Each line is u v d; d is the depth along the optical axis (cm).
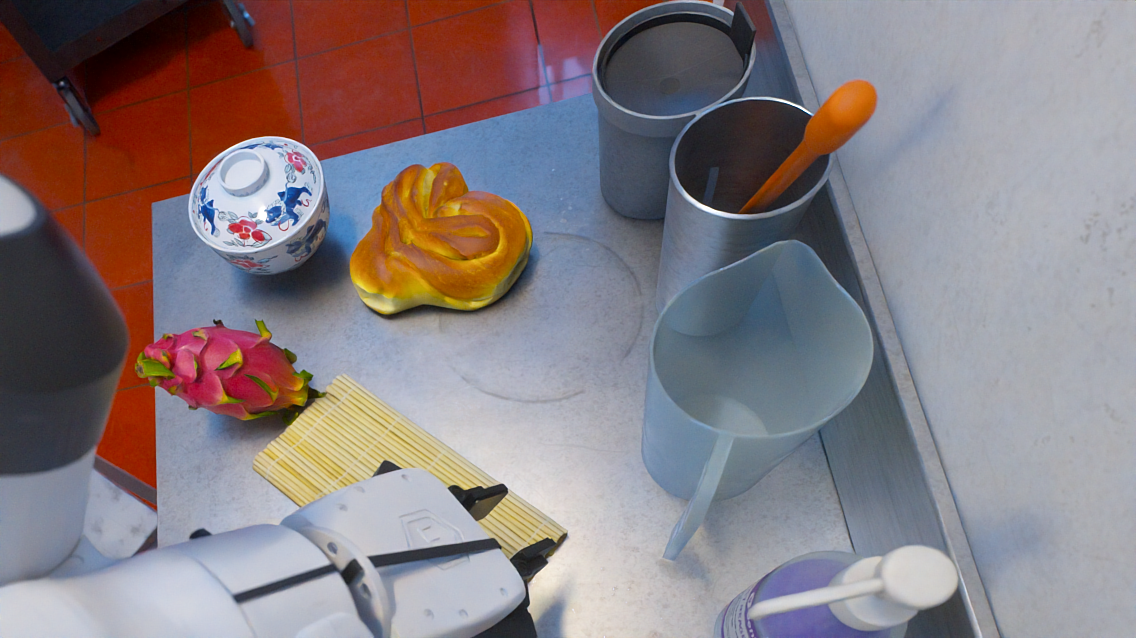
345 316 56.7
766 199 36.2
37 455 17.2
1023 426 30.1
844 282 40.6
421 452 51.7
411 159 59.2
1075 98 24.9
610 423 50.2
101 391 17.7
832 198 40.6
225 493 54.8
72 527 21.6
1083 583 28.2
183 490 55.6
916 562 25.6
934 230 33.8
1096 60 23.9
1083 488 27.4
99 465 108.4
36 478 18.1
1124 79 23.0
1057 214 26.5
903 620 28.3
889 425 38.3
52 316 15.7
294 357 51.9
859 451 42.1
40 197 185.9
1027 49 26.6
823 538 45.6
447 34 173.2
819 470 46.7
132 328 169.5
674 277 45.5
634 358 51.1
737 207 46.2
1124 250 24.0
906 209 35.8
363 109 172.5
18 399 15.3
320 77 177.6
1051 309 27.5
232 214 51.2
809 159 31.2
